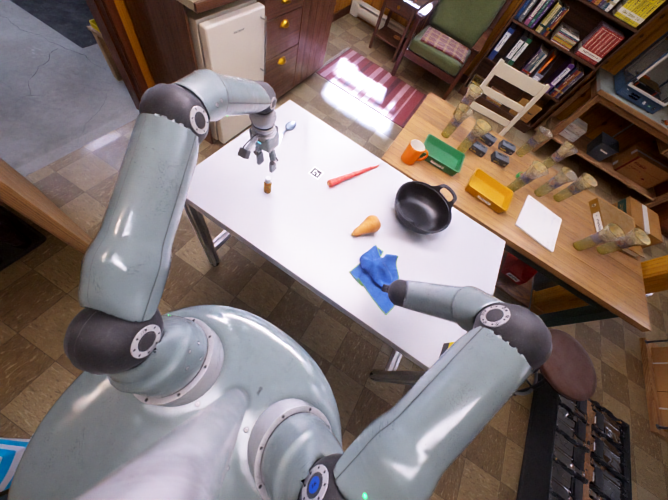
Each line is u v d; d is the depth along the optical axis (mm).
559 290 1764
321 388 550
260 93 554
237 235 871
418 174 1253
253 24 1502
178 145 364
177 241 1553
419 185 1090
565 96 2763
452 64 2648
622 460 1488
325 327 1544
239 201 915
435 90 3135
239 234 860
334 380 1427
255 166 1002
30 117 1674
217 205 887
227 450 179
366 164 1161
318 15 2031
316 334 1513
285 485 364
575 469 1401
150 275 345
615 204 2295
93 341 314
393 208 1083
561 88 2760
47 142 1627
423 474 295
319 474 338
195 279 1482
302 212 961
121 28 1416
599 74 2582
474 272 1038
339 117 2453
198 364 452
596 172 3222
